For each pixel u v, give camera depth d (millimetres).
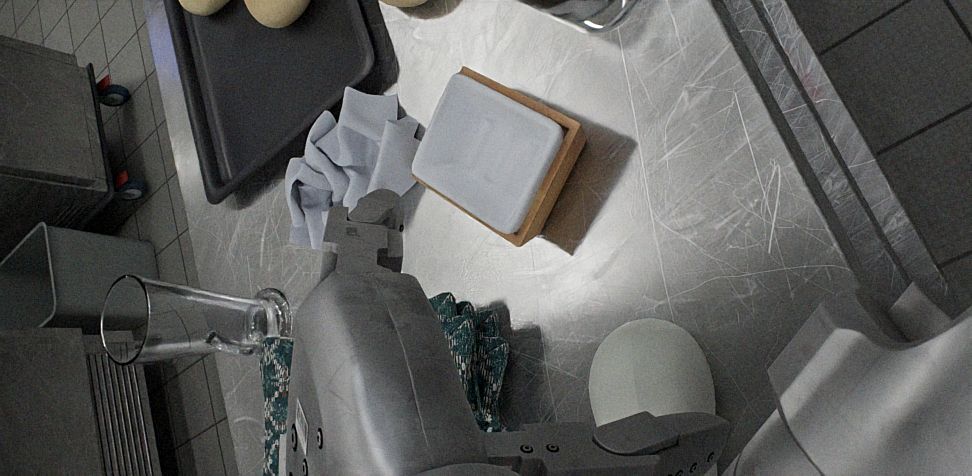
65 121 2420
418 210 690
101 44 2918
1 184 2273
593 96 595
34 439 1934
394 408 202
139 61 2741
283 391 679
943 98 1244
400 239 285
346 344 213
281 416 671
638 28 577
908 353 119
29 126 2320
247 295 821
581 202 592
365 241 272
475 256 647
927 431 115
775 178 507
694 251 535
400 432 198
